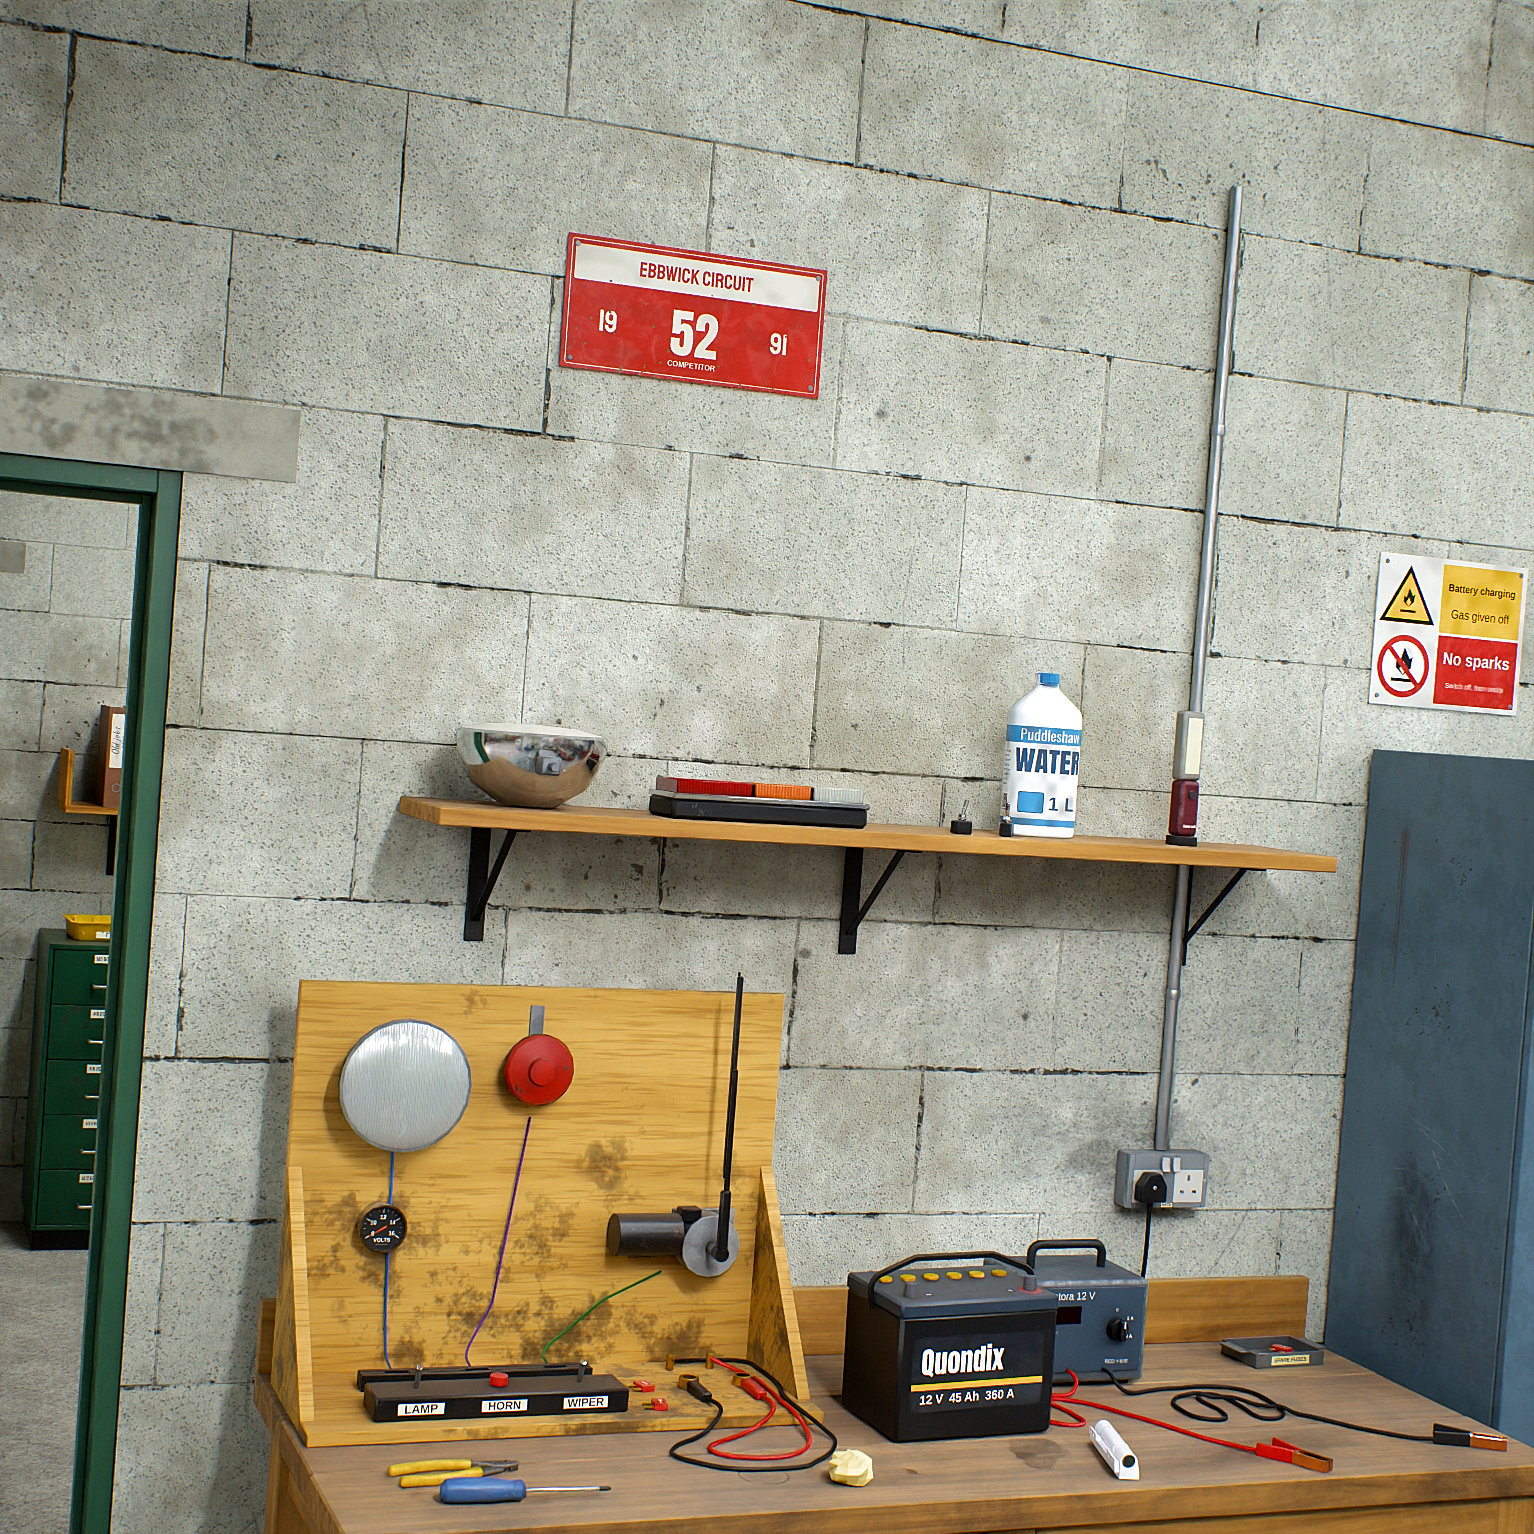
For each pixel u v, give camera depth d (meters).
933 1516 2.872
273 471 3.169
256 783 3.185
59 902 7.572
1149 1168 3.683
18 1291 6.732
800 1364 3.217
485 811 3.056
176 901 3.154
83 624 7.556
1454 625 3.891
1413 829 3.716
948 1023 3.590
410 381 3.234
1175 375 3.677
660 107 3.347
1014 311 3.570
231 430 3.146
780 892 3.477
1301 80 3.733
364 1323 3.164
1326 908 3.831
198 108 3.112
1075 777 3.473
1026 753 3.445
